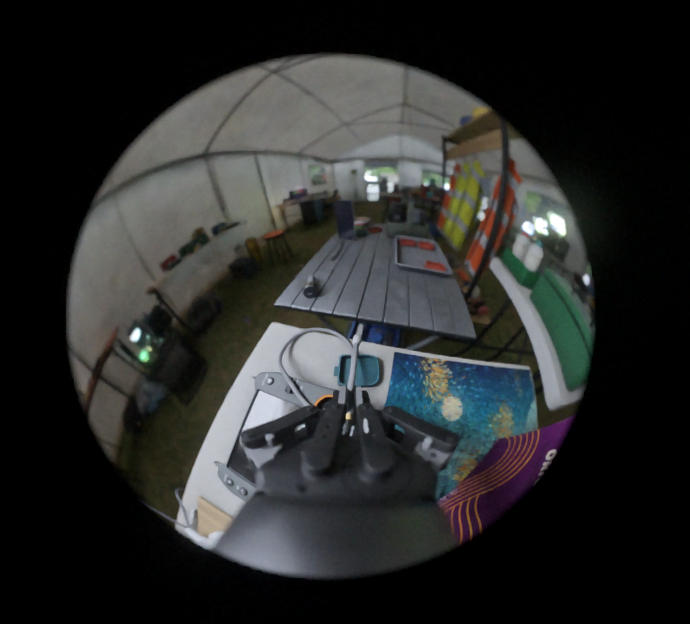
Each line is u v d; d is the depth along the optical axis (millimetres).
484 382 157
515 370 142
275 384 186
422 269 353
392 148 3382
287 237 2985
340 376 217
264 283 1779
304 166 3191
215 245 1302
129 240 584
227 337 1234
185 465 435
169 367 759
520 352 313
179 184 888
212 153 1019
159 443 482
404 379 198
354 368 143
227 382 928
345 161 4407
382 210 4080
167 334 911
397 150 3380
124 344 680
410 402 174
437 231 1171
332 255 489
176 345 930
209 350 1150
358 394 123
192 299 1696
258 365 249
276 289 1641
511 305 984
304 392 176
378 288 344
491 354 754
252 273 1863
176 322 1479
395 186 2386
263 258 2344
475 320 757
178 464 416
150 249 909
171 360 795
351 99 862
